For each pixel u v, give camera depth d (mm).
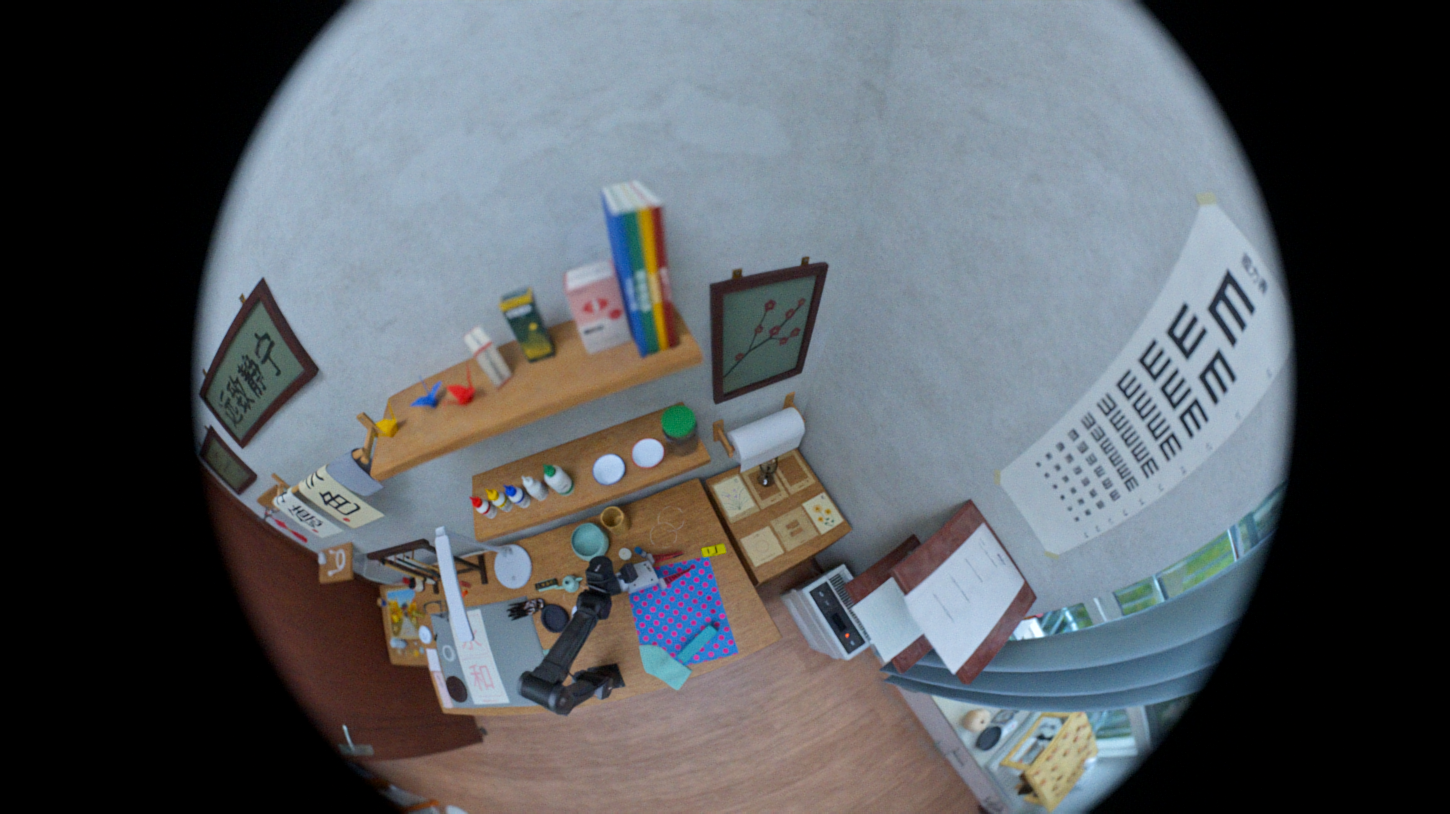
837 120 401
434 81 116
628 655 648
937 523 640
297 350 137
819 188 497
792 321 723
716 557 878
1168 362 139
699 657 666
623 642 673
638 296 345
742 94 322
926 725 754
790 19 240
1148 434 177
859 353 753
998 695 304
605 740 763
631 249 299
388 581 623
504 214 298
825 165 464
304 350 155
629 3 165
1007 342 392
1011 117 225
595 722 828
